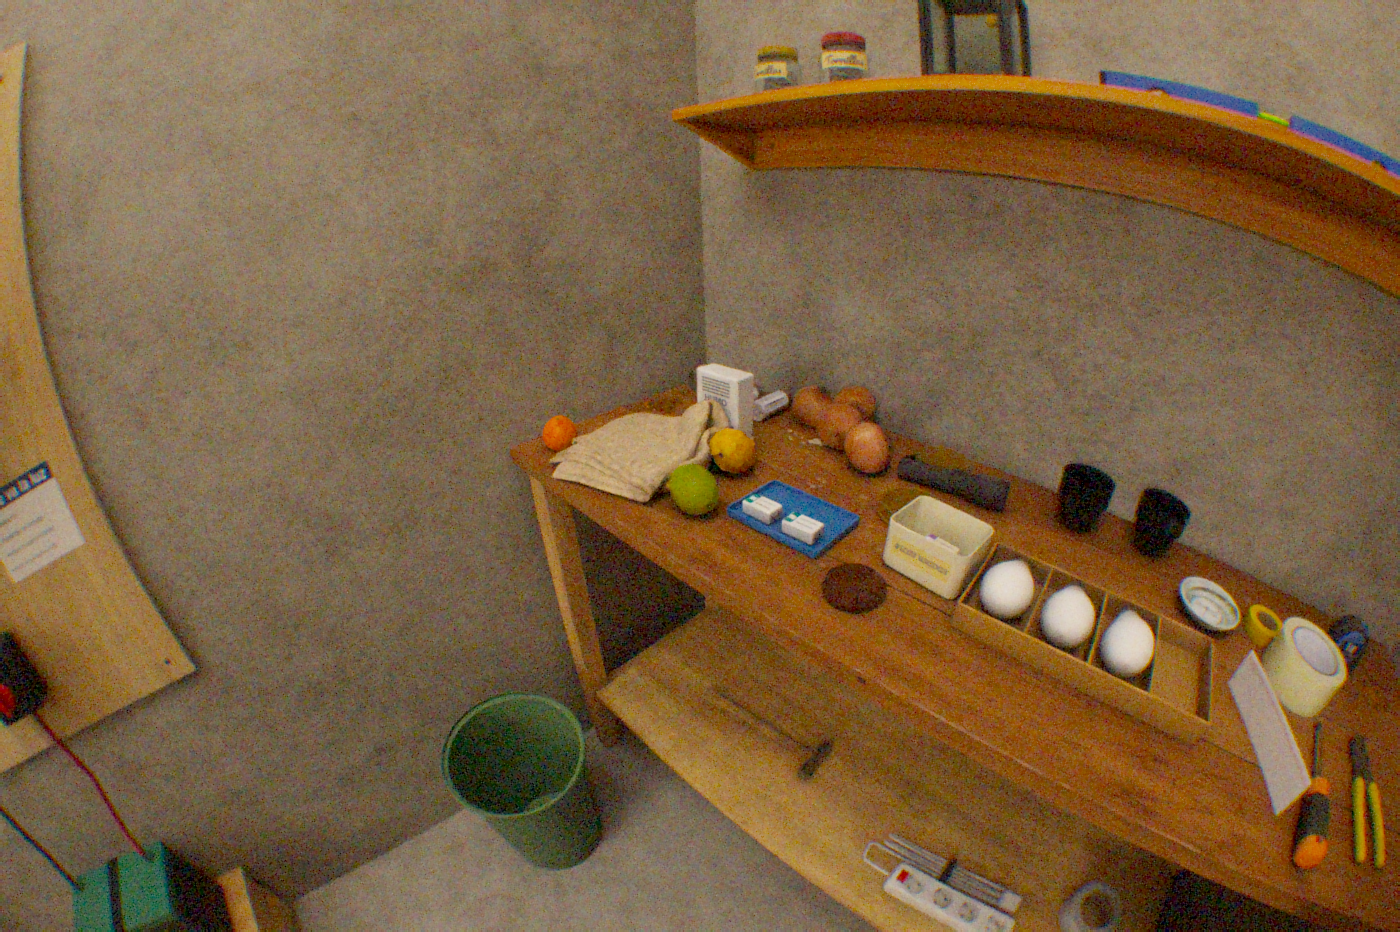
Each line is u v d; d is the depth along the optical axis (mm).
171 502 477
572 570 959
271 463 584
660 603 1337
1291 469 363
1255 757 233
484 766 951
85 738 367
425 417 746
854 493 686
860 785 884
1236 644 350
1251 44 192
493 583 944
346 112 478
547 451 834
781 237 876
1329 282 250
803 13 627
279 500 607
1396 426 206
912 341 773
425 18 479
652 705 1097
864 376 868
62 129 179
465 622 923
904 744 956
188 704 533
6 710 206
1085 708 345
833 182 754
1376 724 163
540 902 868
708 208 968
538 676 1110
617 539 1145
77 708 352
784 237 871
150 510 453
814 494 687
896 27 543
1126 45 330
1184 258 411
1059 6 363
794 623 481
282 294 523
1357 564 283
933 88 419
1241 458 425
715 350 1115
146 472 438
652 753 1245
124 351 373
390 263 620
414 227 623
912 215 683
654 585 1293
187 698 531
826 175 756
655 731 1034
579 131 735
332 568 699
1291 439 356
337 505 680
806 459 777
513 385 840
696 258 1021
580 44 658
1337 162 130
